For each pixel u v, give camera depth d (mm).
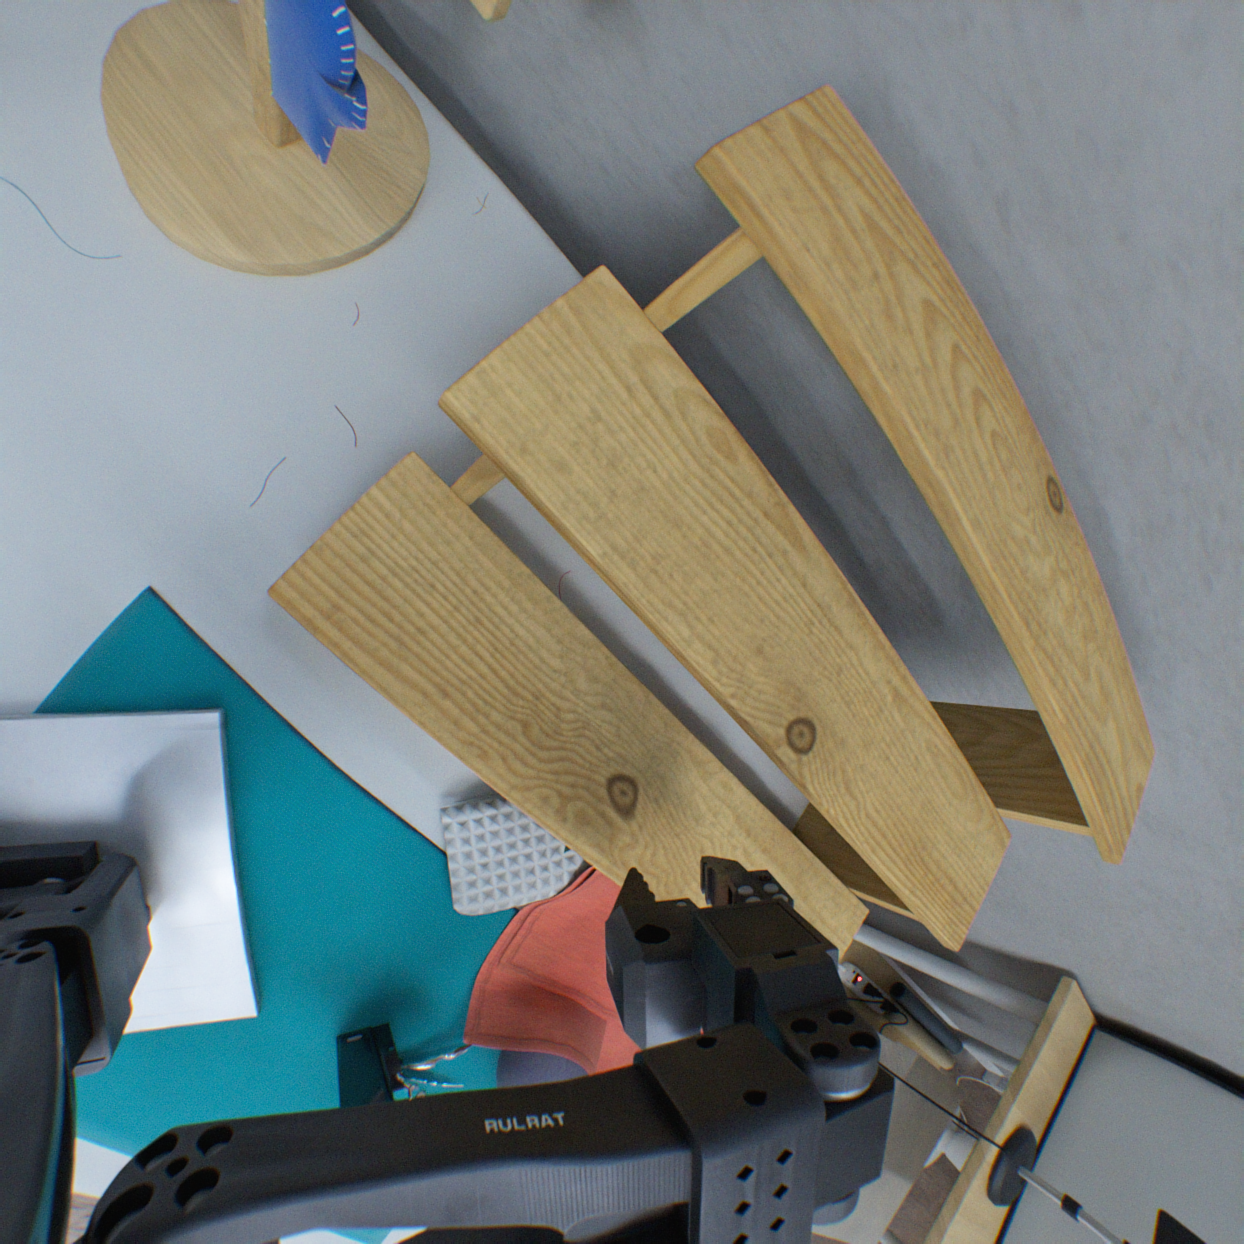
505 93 334
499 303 350
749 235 169
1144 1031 790
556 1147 94
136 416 255
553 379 207
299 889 293
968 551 213
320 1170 81
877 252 184
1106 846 293
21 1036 103
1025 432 230
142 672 258
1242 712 316
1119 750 286
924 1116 996
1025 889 712
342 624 241
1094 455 284
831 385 372
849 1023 130
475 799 338
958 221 244
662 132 301
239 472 282
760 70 241
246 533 285
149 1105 245
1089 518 313
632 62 273
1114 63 166
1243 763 340
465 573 267
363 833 311
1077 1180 711
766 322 366
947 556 414
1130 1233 650
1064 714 246
